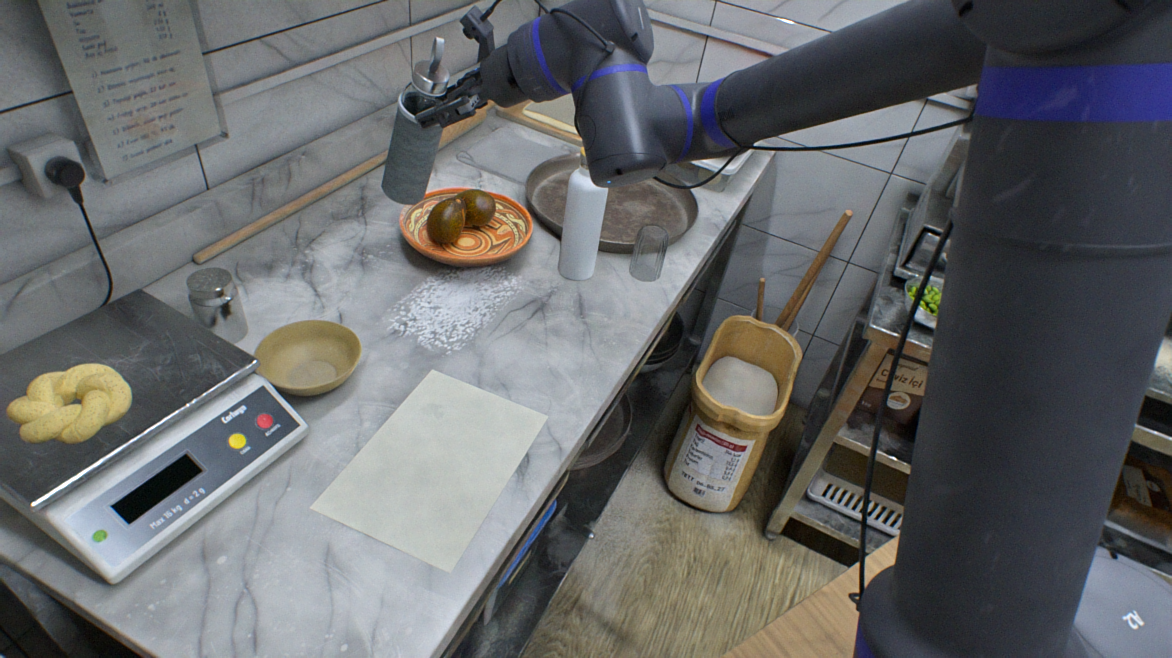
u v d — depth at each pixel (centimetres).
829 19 173.5
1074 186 35.7
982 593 46.0
